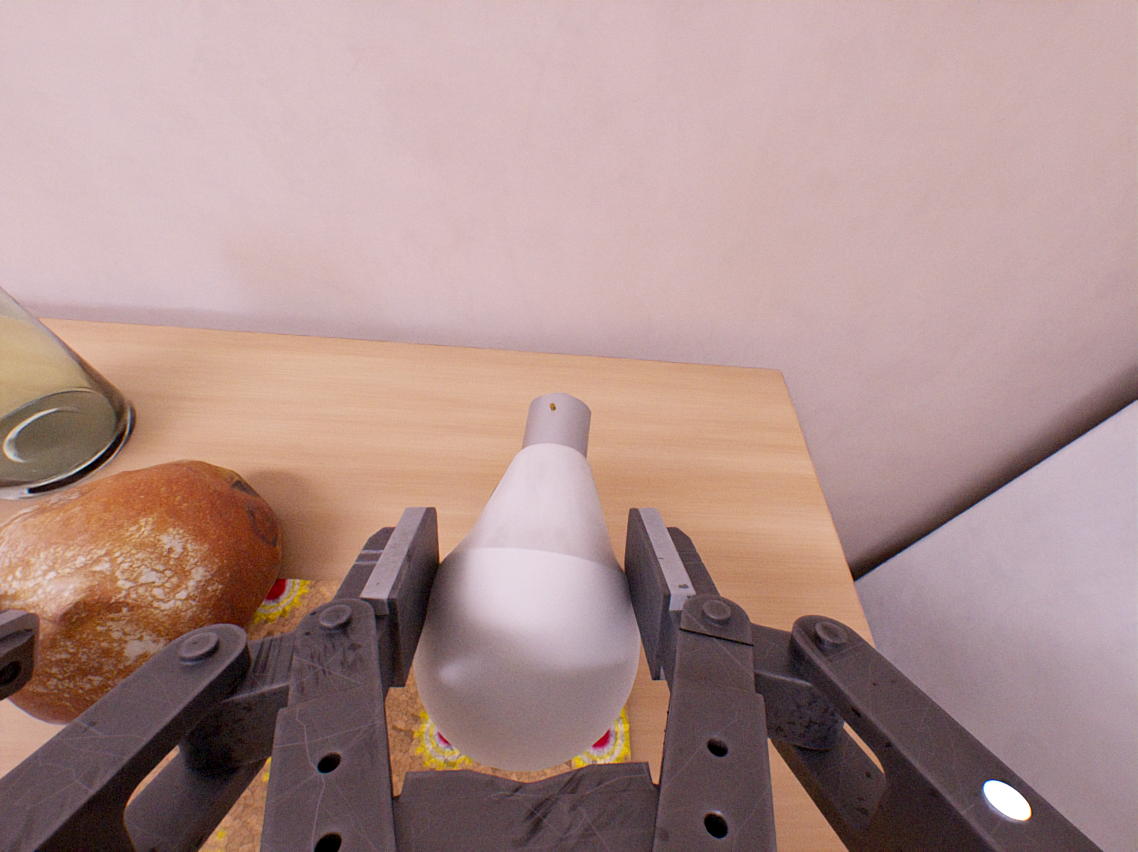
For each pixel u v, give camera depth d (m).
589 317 0.345
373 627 0.081
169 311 0.340
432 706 0.109
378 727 0.059
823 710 0.081
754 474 0.290
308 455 0.268
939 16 0.209
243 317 0.345
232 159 0.258
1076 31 0.212
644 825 0.055
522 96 0.235
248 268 0.312
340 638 0.078
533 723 0.102
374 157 0.258
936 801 0.060
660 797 0.053
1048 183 0.267
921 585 0.503
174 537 0.176
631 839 0.054
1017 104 0.236
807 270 0.313
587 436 0.161
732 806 0.052
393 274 0.316
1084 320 0.345
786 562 0.257
